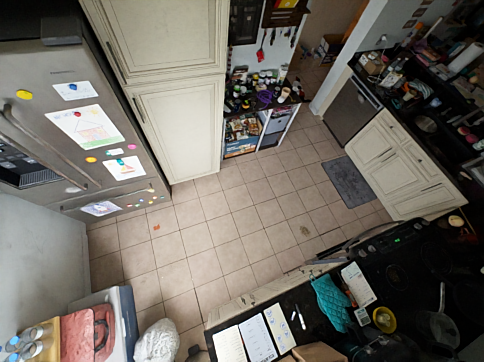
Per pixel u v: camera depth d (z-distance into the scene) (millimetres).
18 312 1126
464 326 1215
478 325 1228
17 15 721
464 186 1722
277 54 1936
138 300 1820
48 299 1347
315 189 2578
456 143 2063
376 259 1329
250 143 2465
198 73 1135
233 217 2277
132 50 915
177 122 1416
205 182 2428
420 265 1352
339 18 3400
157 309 1808
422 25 2161
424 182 1990
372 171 2508
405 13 2062
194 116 1425
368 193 2644
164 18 852
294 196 2495
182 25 900
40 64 695
